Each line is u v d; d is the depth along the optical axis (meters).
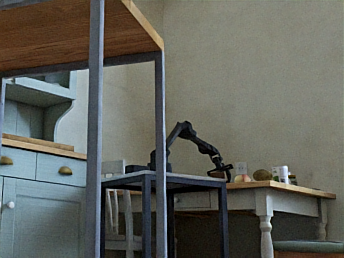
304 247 2.567
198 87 3.991
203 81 3.966
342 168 3.069
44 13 1.343
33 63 1.717
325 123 3.196
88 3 1.276
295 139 3.323
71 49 1.579
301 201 2.916
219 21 3.957
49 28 1.434
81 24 1.398
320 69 3.284
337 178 3.080
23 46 1.574
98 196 1.029
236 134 3.659
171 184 2.830
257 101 3.582
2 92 1.792
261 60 3.618
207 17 4.053
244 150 3.587
